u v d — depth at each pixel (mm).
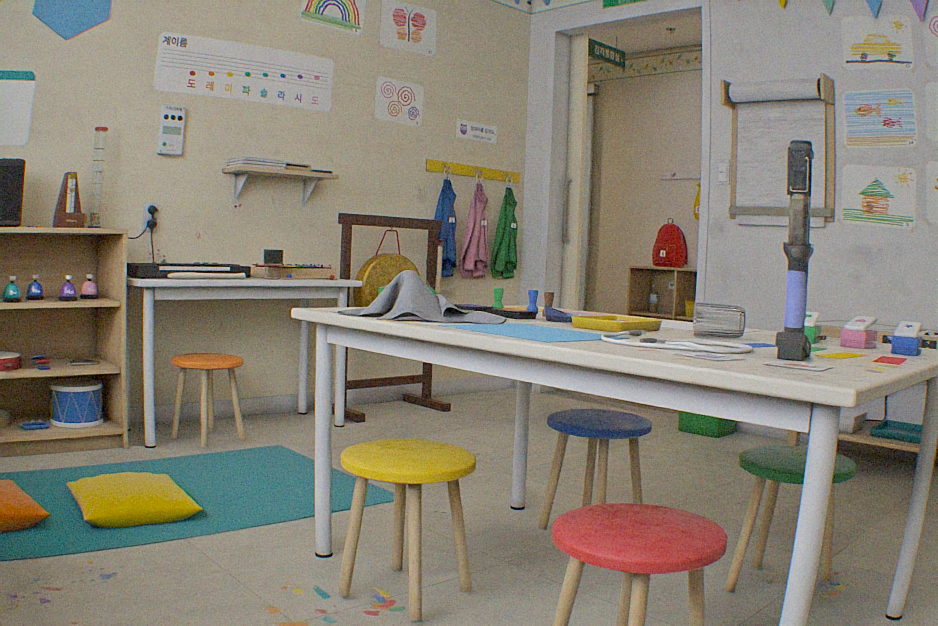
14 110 2535
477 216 4192
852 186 3103
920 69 2805
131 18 2830
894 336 1351
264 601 1566
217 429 3121
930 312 2864
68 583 1490
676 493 2532
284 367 3544
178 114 3026
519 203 4492
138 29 2862
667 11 3735
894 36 2874
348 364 3790
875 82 2975
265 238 3414
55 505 1960
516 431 2306
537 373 1336
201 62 3089
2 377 2329
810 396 931
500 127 4334
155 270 2749
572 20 4194
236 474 2487
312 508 2205
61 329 2785
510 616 1582
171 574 1642
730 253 3570
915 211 2893
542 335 1403
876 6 2893
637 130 5880
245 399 3408
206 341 3261
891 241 2985
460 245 4214
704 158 3638
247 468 2570
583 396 4395
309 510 2185
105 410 2833
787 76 3292
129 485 1983
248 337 3403
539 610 1616
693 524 1215
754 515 1664
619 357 1150
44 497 2010
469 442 3172
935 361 1245
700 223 3673
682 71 5553
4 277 2590
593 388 1250
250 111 3288
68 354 2814
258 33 3259
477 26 4142
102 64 2777
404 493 1728
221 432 3074
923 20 2754
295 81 3423
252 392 3439
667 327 1726
